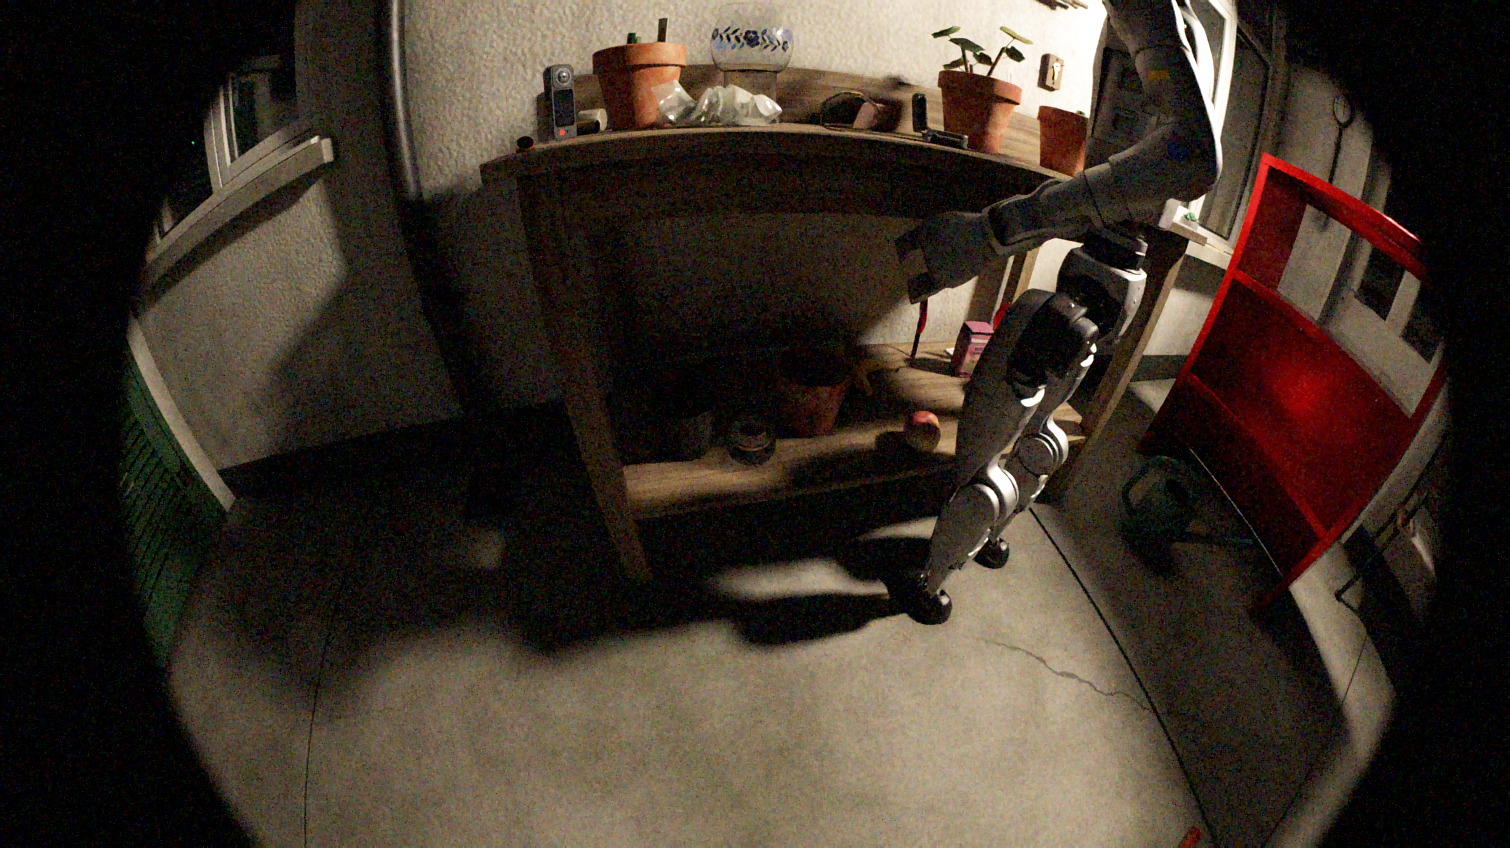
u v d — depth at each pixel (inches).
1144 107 11.26
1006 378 21.63
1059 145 28.62
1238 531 42.35
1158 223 14.40
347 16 11.70
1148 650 31.54
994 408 22.81
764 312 44.90
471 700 26.50
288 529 33.80
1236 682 26.67
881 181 18.77
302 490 38.78
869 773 25.93
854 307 47.02
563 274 18.08
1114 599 36.27
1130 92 11.31
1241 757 20.46
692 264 39.48
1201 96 7.45
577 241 34.81
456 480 43.68
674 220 36.14
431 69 19.63
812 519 43.43
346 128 19.05
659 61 18.97
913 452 35.98
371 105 19.00
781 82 28.84
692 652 32.59
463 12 17.33
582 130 23.49
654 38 24.61
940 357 48.14
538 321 38.66
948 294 48.53
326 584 30.33
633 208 17.05
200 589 22.07
